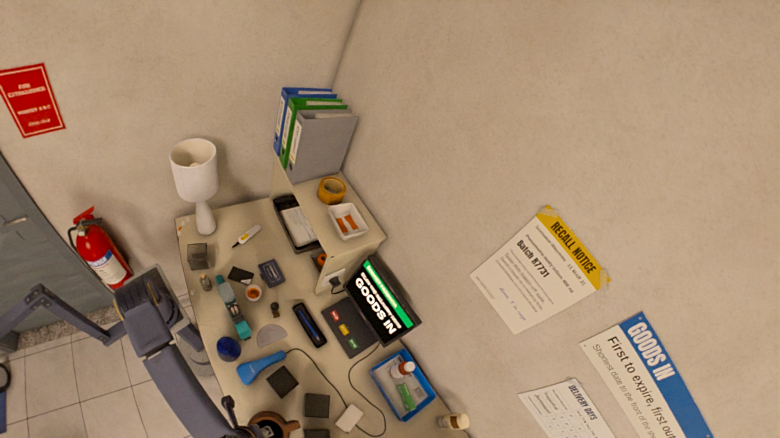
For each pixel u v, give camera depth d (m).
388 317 0.825
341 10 0.727
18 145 0.295
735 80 0.152
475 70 0.522
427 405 0.843
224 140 0.866
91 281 0.785
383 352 0.937
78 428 0.566
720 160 0.204
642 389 0.332
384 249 0.948
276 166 1.053
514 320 0.586
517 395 0.610
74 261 0.657
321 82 0.933
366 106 0.842
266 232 1.083
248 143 0.949
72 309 0.344
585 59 0.343
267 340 0.797
